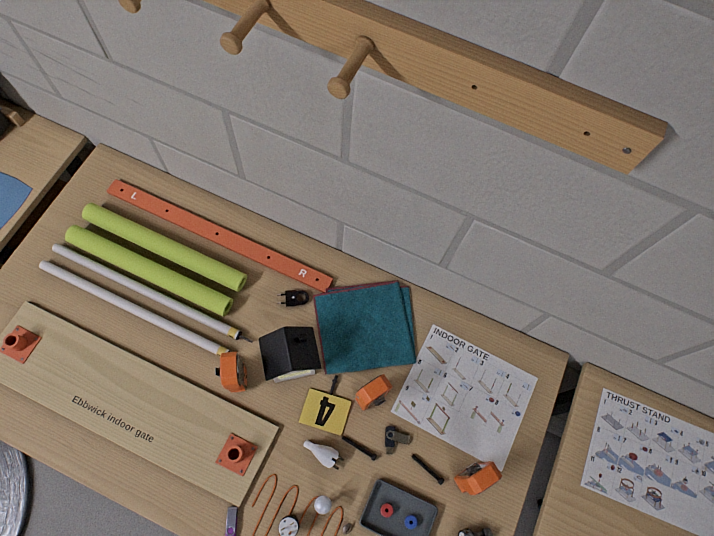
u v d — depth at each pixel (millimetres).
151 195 1215
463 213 855
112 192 1211
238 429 1040
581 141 577
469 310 1178
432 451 1062
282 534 944
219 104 884
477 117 651
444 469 1050
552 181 692
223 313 1110
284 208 1142
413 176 822
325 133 824
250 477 1009
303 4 578
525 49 534
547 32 507
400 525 1004
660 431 1107
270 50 707
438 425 1081
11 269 1139
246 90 814
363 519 1004
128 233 1150
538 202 743
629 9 452
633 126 529
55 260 1153
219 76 812
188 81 862
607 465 1074
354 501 1017
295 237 1214
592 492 1053
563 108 548
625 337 982
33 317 1092
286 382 1092
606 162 588
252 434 1038
